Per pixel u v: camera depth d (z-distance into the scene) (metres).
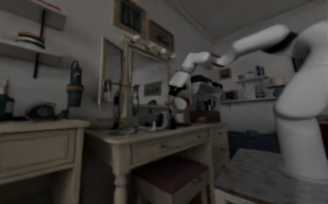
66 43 0.727
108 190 0.777
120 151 0.390
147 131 0.580
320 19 1.562
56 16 0.610
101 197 0.745
